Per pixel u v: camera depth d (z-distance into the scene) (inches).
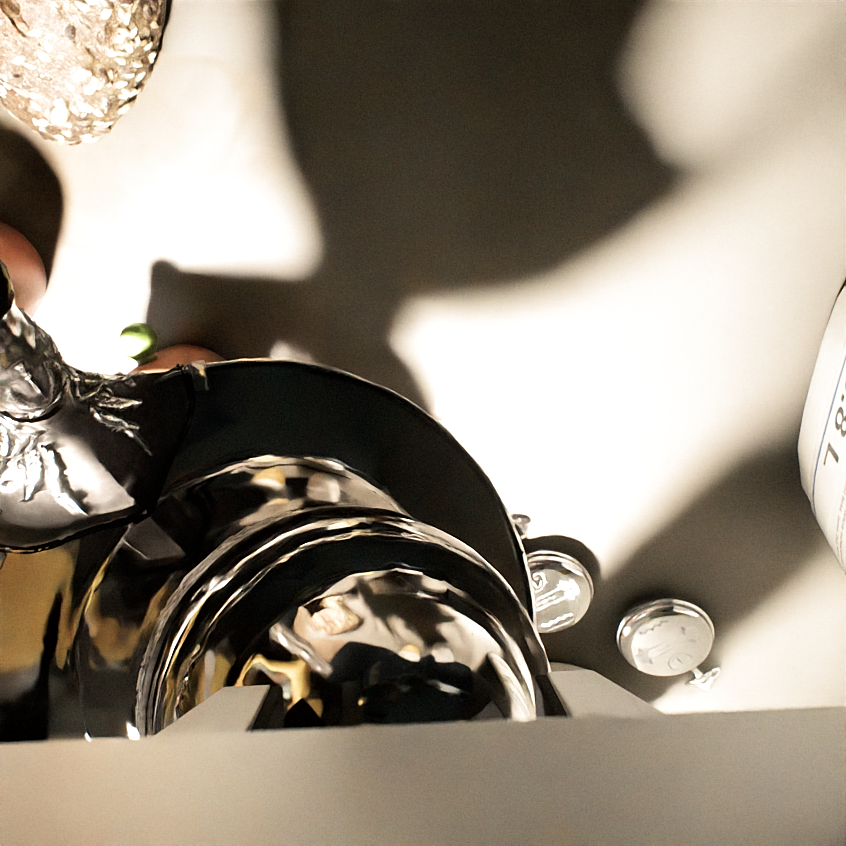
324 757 2.21
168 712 6.28
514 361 15.83
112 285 15.65
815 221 14.36
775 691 18.94
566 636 18.63
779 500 16.79
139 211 15.01
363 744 2.28
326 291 15.45
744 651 18.50
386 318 15.61
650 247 14.73
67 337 16.18
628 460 16.60
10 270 14.14
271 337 15.92
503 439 16.57
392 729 2.38
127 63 13.11
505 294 15.26
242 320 15.80
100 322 16.00
